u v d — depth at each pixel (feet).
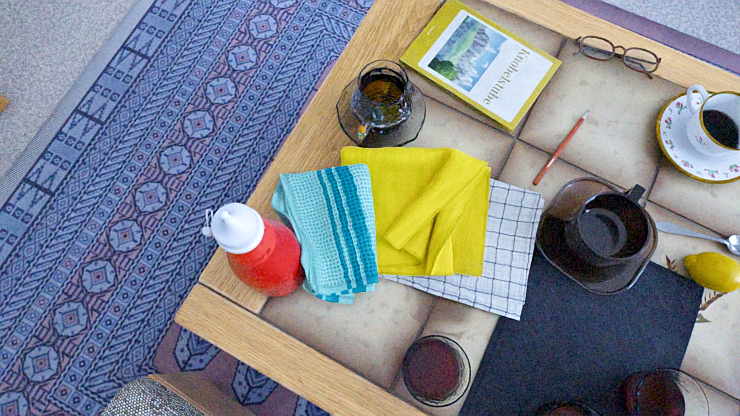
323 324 2.126
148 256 4.086
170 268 4.056
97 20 4.773
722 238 2.217
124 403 2.529
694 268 2.085
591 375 2.043
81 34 4.730
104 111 4.469
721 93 2.179
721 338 2.092
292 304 2.152
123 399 2.543
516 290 2.126
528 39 2.519
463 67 2.439
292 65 4.583
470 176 2.157
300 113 4.442
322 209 2.179
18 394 3.791
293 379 2.062
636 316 2.107
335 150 2.354
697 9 4.737
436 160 2.214
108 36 4.721
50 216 4.193
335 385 2.054
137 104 4.485
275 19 4.727
